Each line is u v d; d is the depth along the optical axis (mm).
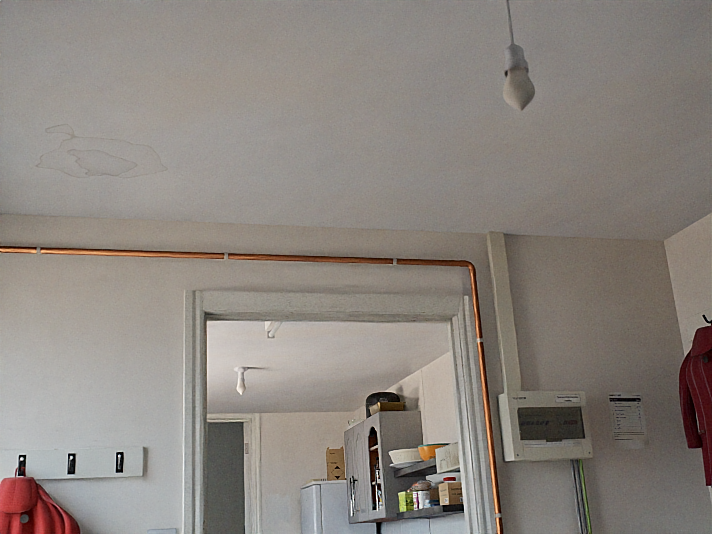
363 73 2098
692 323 3225
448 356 5659
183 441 2698
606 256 3346
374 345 5392
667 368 3255
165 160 2492
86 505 2581
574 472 2995
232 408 7379
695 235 3251
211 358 5477
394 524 6626
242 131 2348
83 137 2329
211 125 2306
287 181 2682
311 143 2441
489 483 2911
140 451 2653
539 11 1893
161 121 2269
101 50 1939
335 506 6878
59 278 2776
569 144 2545
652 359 3251
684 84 2241
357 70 2083
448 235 3196
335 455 7030
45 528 2410
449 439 5599
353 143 2457
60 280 2775
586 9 1896
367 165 2603
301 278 2991
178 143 2394
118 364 2737
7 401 2617
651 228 3293
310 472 7616
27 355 2675
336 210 2934
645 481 3081
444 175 2707
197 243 2934
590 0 1865
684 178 2842
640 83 2223
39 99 2127
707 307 3173
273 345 5247
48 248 2767
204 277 2902
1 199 2687
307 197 2812
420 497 5444
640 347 3254
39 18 1813
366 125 2357
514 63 1675
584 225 3218
